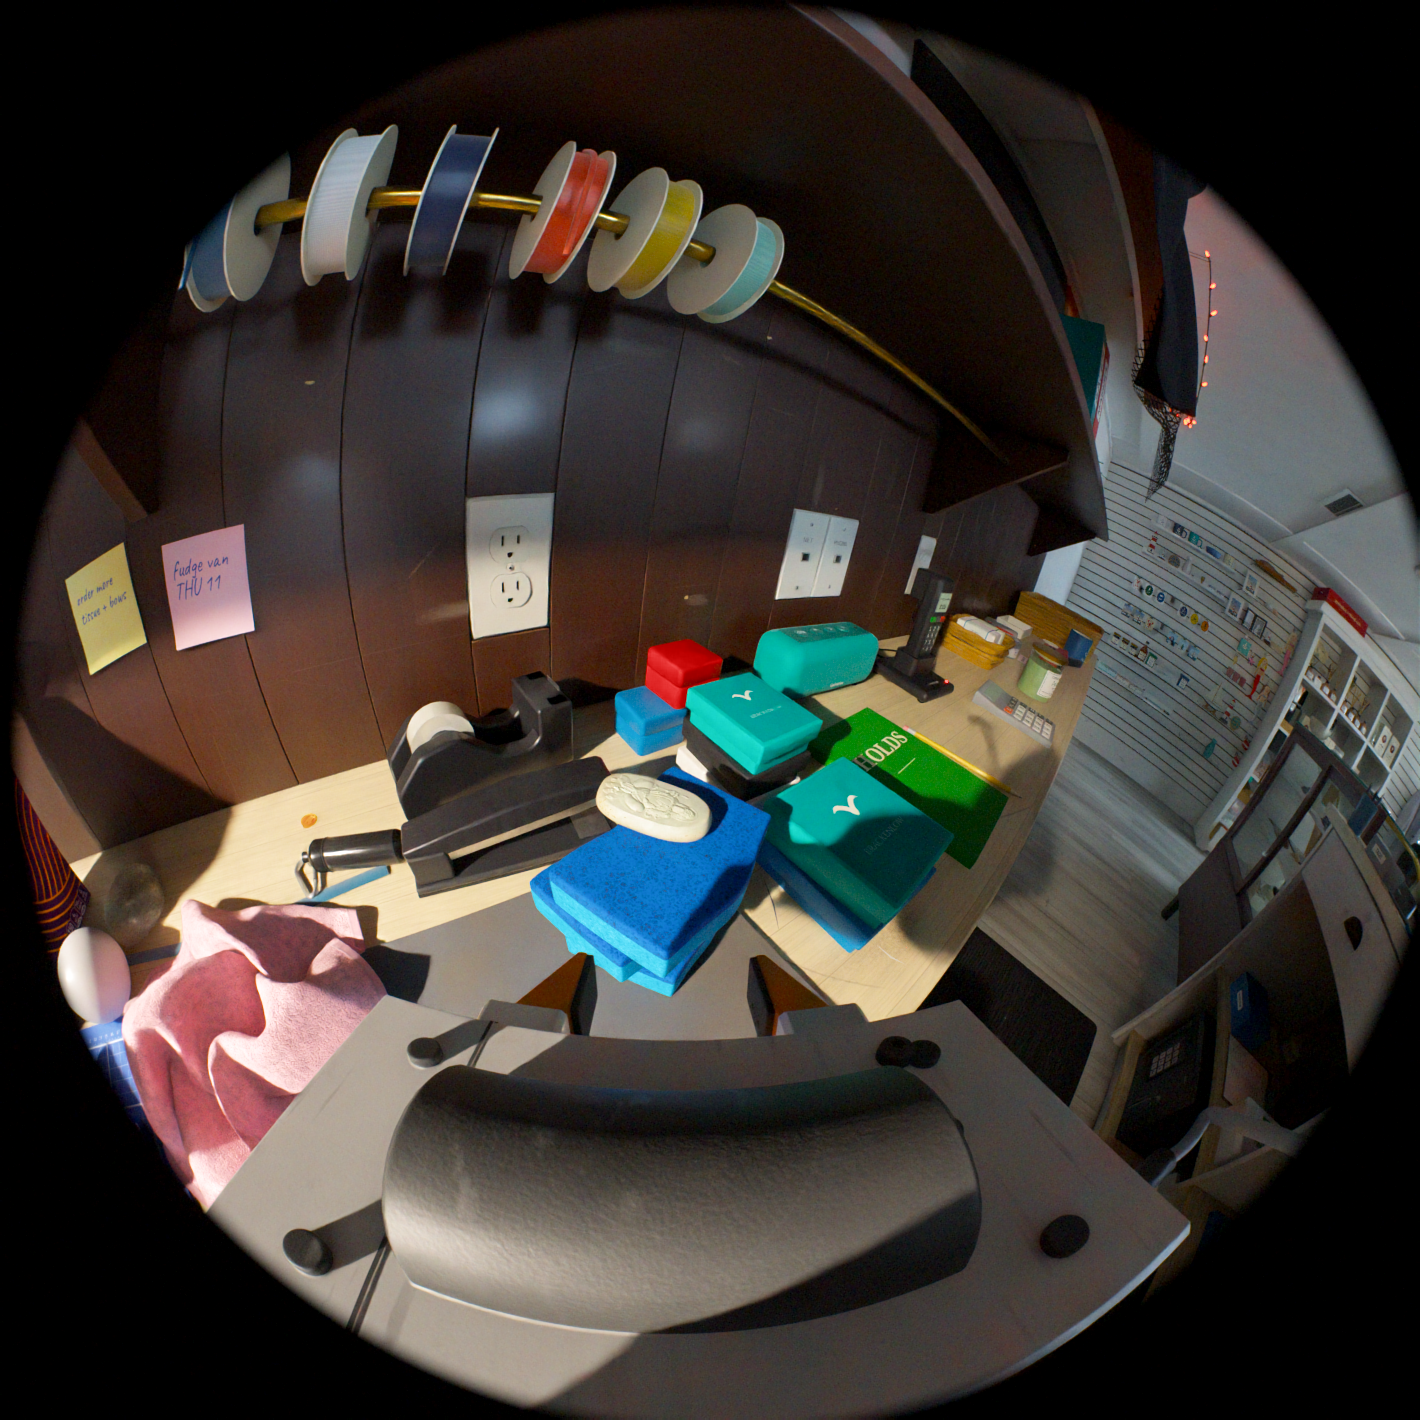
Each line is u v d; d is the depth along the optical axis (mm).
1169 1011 649
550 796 243
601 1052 53
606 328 230
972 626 784
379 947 174
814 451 429
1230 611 1517
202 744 161
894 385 438
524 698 317
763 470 404
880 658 634
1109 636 2434
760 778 300
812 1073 51
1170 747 2148
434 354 170
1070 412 285
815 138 61
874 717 489
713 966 225
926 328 252
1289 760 718
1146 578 2069
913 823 271
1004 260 112
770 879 291
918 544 680
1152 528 1910
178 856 133
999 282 137
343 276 88
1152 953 1108
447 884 222
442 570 265
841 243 156
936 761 434
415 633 274
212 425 82
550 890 190
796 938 253
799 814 263
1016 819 388
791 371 347
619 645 414
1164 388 189
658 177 85
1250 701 1517
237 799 199
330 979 121
